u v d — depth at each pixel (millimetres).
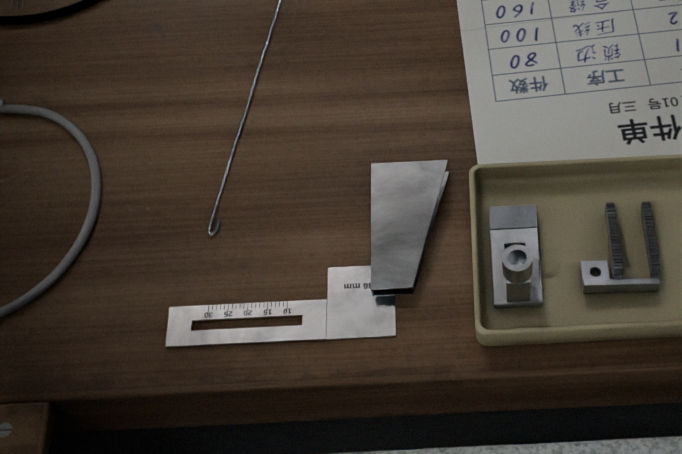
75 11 752
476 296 622
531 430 753
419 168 669
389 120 703
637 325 611
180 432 734
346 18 745
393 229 651
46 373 624
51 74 728
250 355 626
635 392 638
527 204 666
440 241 659
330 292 643
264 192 679
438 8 747
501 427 747
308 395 626
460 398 636
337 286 645
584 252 649
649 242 639
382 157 689
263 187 681
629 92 708
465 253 655
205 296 645
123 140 701
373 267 641
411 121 702
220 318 636
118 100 716
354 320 634
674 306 631
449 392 629
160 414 638
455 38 734
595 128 695
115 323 638
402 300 641
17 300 642
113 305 644
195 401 626
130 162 693
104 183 685
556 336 616
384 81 718
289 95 715
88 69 730
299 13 748
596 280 629
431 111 706
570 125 696
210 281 650
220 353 627
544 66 720
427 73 720
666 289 636
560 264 646
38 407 615
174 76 725
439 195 672
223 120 706
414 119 703
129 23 748
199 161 692
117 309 643
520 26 737
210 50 735
